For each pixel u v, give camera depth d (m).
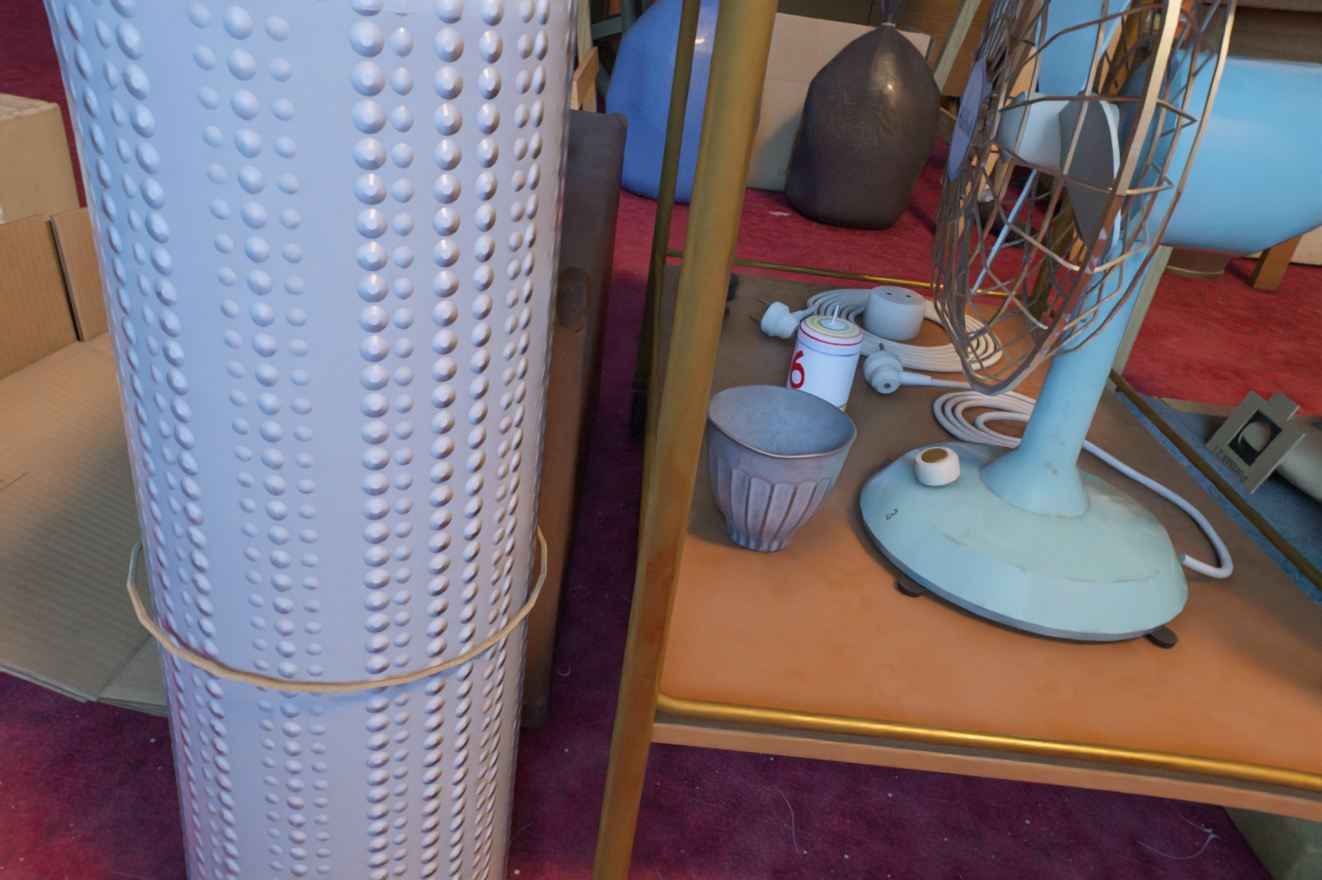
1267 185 0.432
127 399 0.334
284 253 0.282
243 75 0.257
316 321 0.293
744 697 0.441
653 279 0.995
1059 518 0.539
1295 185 0.430
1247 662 0.519
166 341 0.303
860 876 0.601
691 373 0.327
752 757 0.674
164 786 0.592
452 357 0.319
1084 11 0.472
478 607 0.386
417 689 0.381
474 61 0.279
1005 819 0.657
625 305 1.431
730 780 0.653
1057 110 0.460
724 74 0.283
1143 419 0.920
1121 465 0.692
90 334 0.846
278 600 0.342
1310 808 0.439
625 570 0.845
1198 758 0.426
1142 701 0.478
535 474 0.398
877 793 0.661
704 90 1.868
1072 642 0.513
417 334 0.307
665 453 0.344
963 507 0.545
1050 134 0.461
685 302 0.317
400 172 0.280
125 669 0.609
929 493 0.559
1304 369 1.583
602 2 2.948
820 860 0.607
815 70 2.101
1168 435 0.744
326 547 0.333
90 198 0.308
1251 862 0.660
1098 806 0.680
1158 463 0.724
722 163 0.294
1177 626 0.539
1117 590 0.509
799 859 0.605
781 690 0.448
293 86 0.260
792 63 2.094
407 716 0.385
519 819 0.603
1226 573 0.582
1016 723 0.451
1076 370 0.517
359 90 0.265
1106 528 0.542
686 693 0.438
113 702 0.591
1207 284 1.982
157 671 0.612
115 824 0.568
